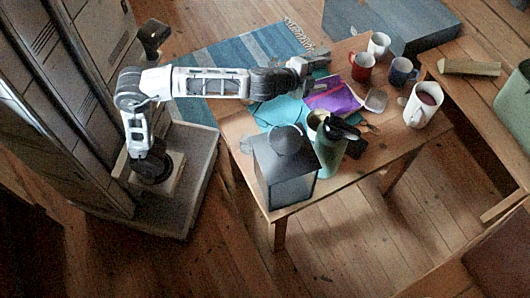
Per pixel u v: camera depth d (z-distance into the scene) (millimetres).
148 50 1265
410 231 1749
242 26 2432
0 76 710
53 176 1302
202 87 925
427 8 1826
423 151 1969
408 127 1267
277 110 1296
